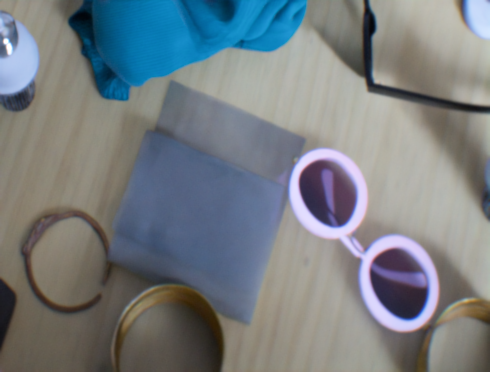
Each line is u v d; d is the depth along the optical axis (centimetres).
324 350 88.4
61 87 96.4
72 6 98.9
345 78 96.0
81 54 97.4
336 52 96.9
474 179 92.8
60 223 92.4
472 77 95.8
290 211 92.3
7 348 89.1
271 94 95.7
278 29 95.7
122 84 95.7
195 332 89.2
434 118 94.6
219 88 96.0
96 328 89.5
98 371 88.3
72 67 97.0
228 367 88.2
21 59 88.3
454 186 92.6
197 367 88.2
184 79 96.4
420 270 90.4
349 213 90.1
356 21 97.8
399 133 94.3
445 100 90.8
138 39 89.0
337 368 88.0
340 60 96.6
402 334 88.7
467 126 94.3
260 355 88.4
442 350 88.2
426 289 88.7
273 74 96.3
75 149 94.5
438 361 87.9
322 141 94.2
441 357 88.0
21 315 90.0
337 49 96.9
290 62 96.6
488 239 91.1
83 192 93.2
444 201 92.2
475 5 96.7
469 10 96.6
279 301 89.8
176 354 88.6
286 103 95.4
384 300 87.7
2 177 93.8
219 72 96.5
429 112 94.8
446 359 88.0
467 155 93.5
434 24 97.5
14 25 86.5
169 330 89.3
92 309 90.0
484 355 88.0
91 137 94.8
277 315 89.4
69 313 89.9
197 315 89.6
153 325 89.4
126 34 89.2
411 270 89.0
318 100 95.4
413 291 88.4
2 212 92.8
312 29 97.6
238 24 90.5
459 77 95.8
